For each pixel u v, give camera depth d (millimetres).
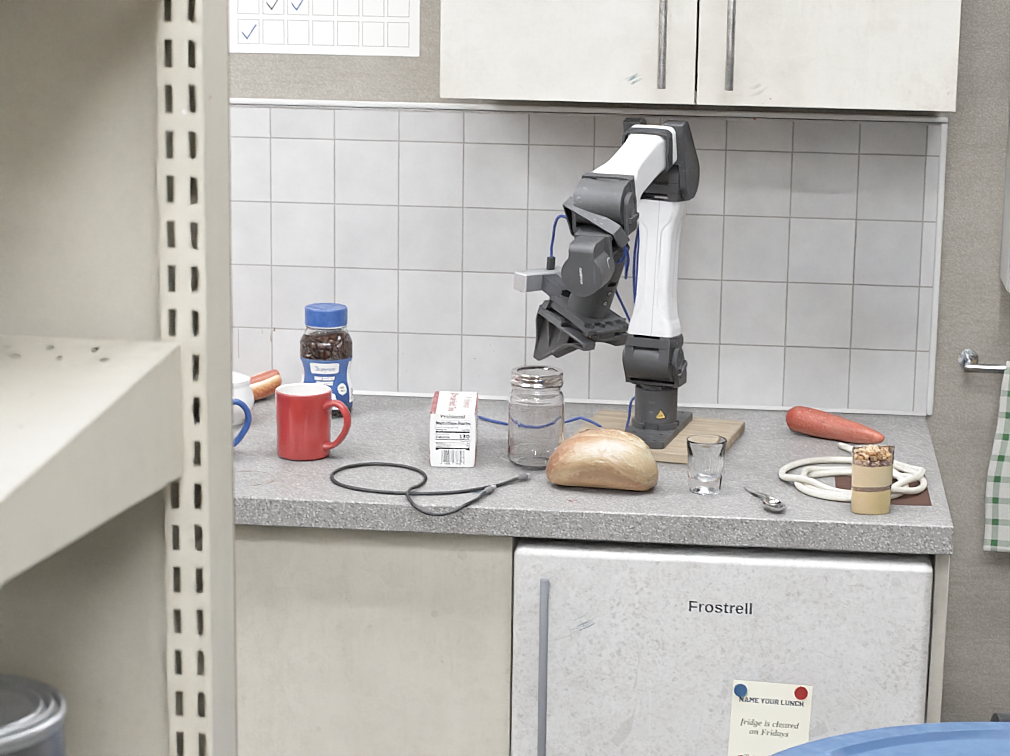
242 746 3381
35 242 1411
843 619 3210
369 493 3284
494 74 3424
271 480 3341
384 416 3709
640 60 3399
